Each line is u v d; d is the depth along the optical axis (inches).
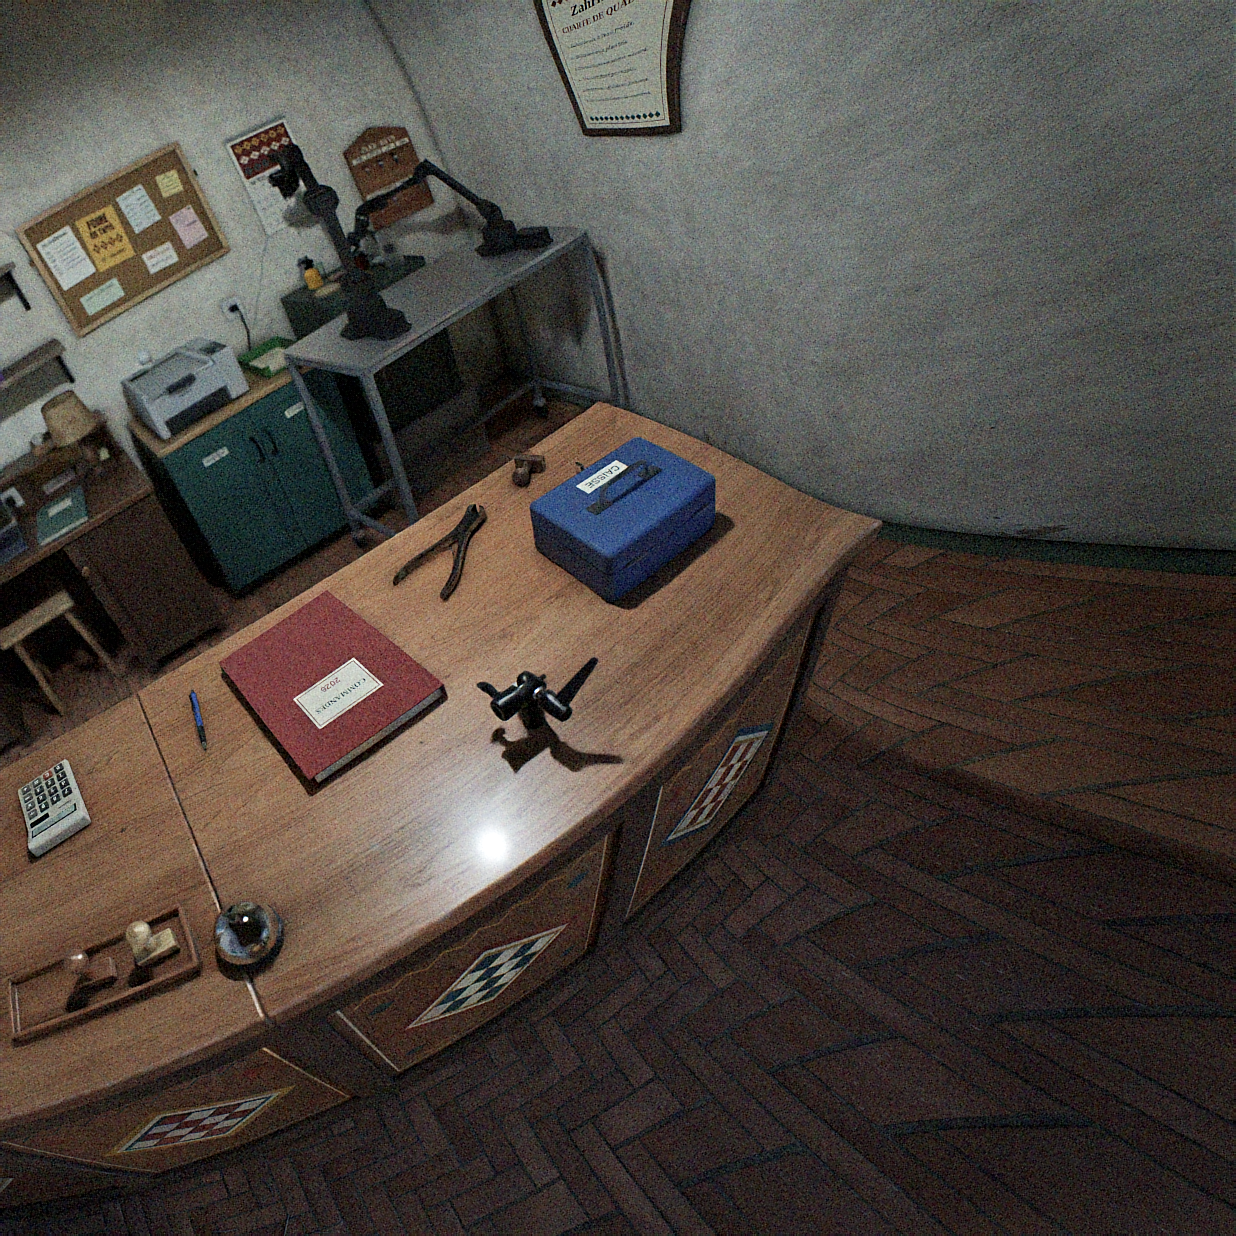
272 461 94.78
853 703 40.20
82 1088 24.86
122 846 35.26
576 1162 30.33
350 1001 26.68
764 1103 28.56
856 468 49.47
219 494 95.73
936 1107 27.30
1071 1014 28.31
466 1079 40.64
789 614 22.37
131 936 27.39
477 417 99.24
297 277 101.98
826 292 44.49
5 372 95.46
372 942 24.47
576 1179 29.73
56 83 80.53
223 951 26.26
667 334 72.60
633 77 48.75
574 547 31.37
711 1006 32.52
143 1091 26.97
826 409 49.71
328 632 38.74
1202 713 34.40
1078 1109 26.89
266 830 31.57
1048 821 32.36
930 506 45.92
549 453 41.71
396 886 25.87
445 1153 35.88
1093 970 28.96
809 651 27.69
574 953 36.85
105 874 34.27
